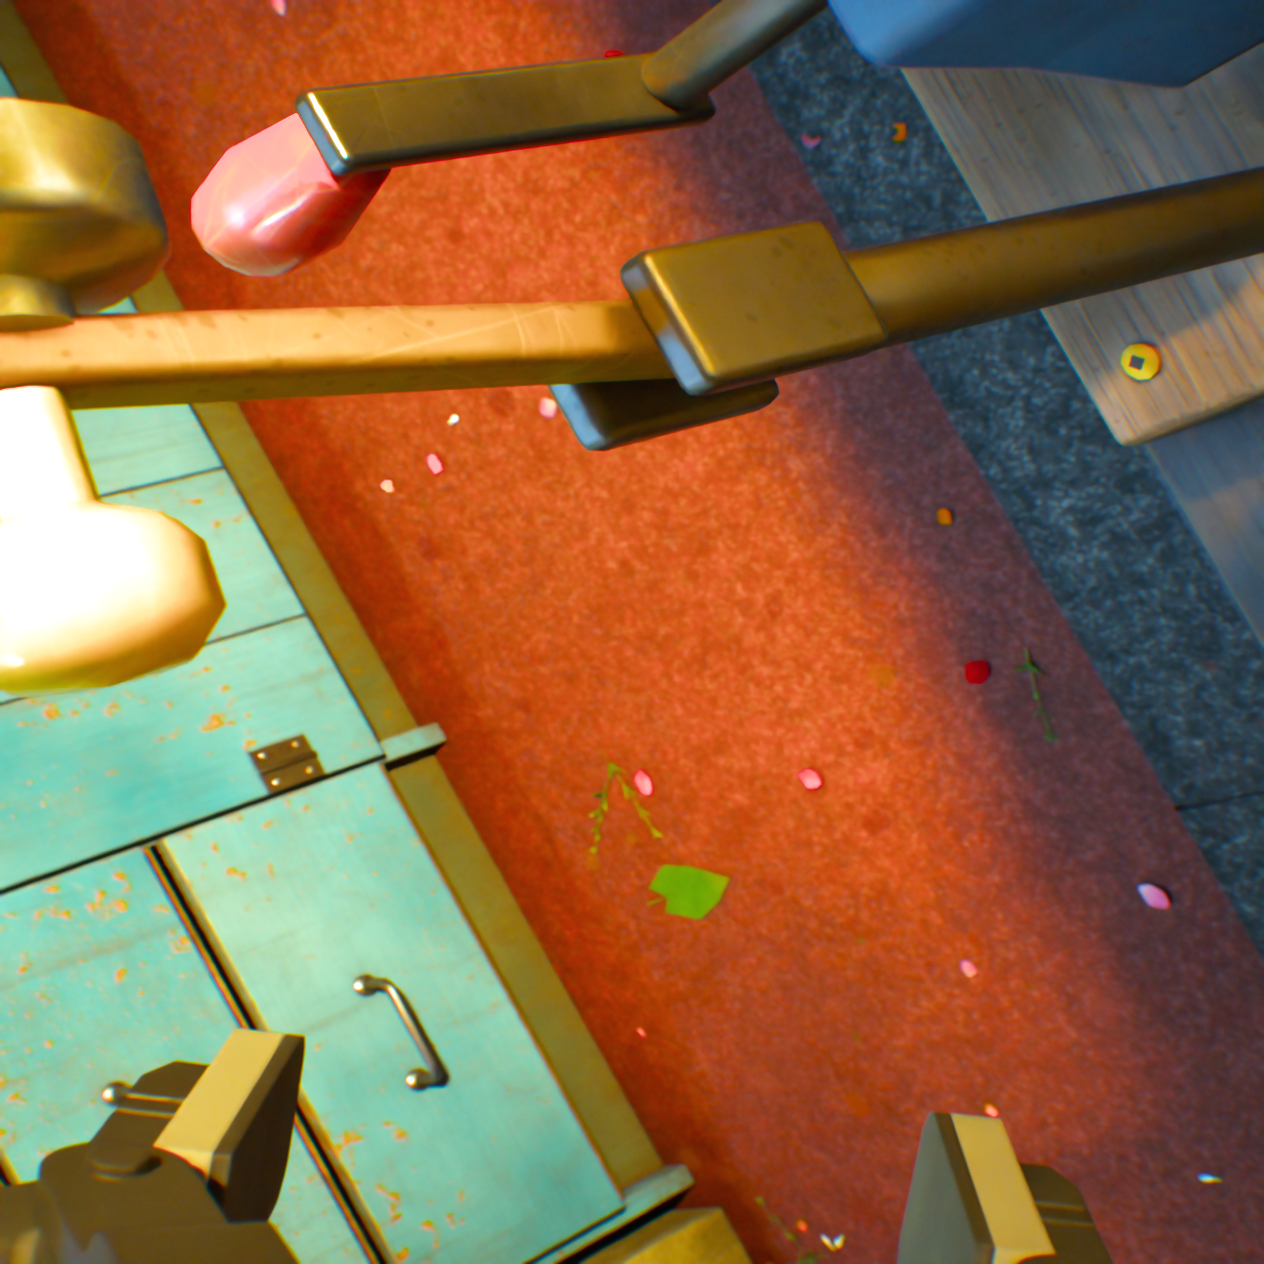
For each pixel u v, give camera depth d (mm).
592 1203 1786
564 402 225
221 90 1776
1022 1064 1529
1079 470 1301
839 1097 1689
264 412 1906
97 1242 155
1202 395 361
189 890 1690
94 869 1650
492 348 204
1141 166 353
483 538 1749
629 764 1722
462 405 1704
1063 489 1315
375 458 1814
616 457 1598
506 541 1729
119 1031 1616
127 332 182
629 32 1433
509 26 1511
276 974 1702
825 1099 1702
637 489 1594
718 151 1416
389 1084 1722
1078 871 1424
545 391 1627
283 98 1722
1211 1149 1432
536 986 1887
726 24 347
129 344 182
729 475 1520
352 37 1634
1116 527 1297
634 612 1648
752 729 1602
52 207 169
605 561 1651
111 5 1843
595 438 224
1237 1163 1420
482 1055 1778
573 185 1524
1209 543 393
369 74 1636
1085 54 322
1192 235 272
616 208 1502
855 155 1333
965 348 1328
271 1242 155
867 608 1472
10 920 1600
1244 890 1330
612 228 1512
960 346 1330
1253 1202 1423
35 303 175
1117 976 1434
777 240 220
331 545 1909
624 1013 1854
